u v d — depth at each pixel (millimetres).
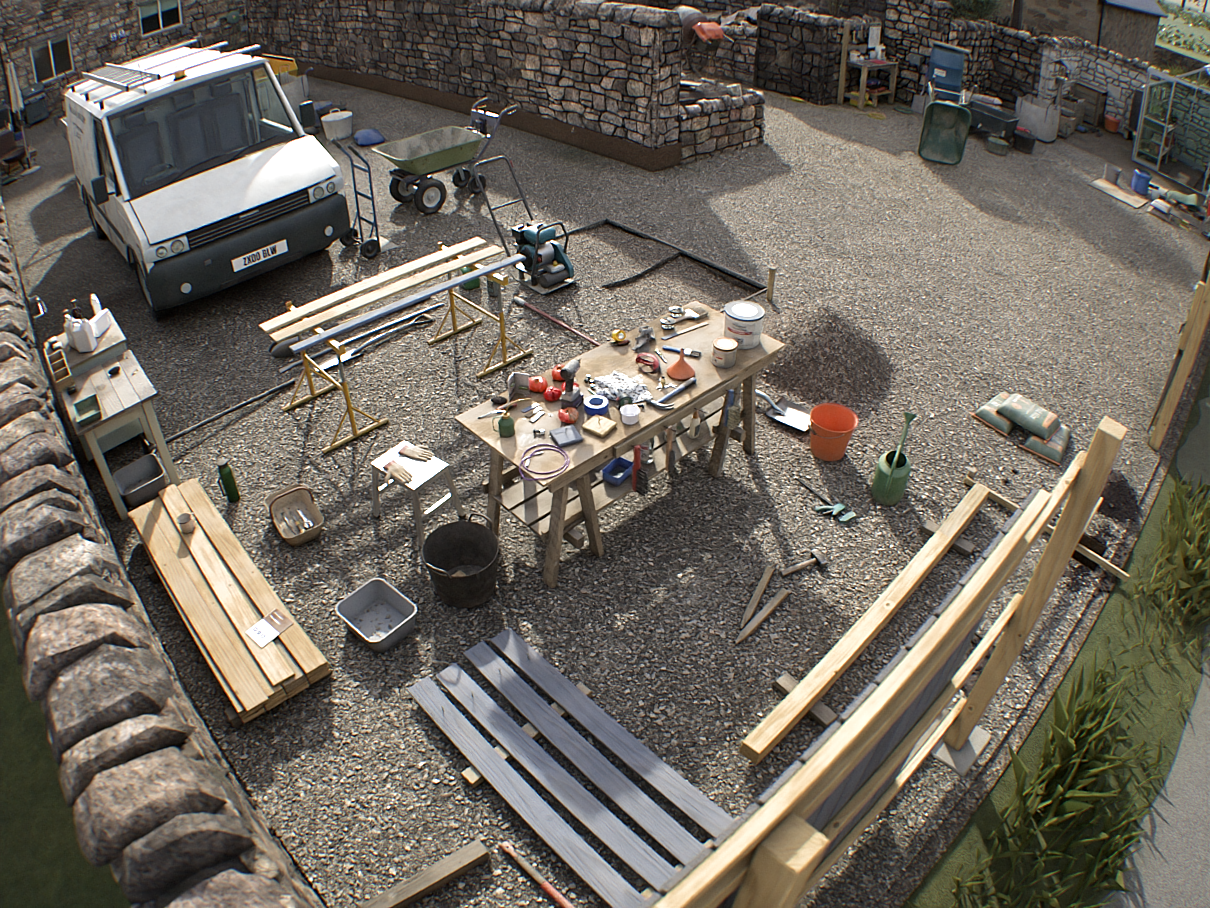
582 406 4144
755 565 4381
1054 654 3802
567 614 4123
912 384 5757
